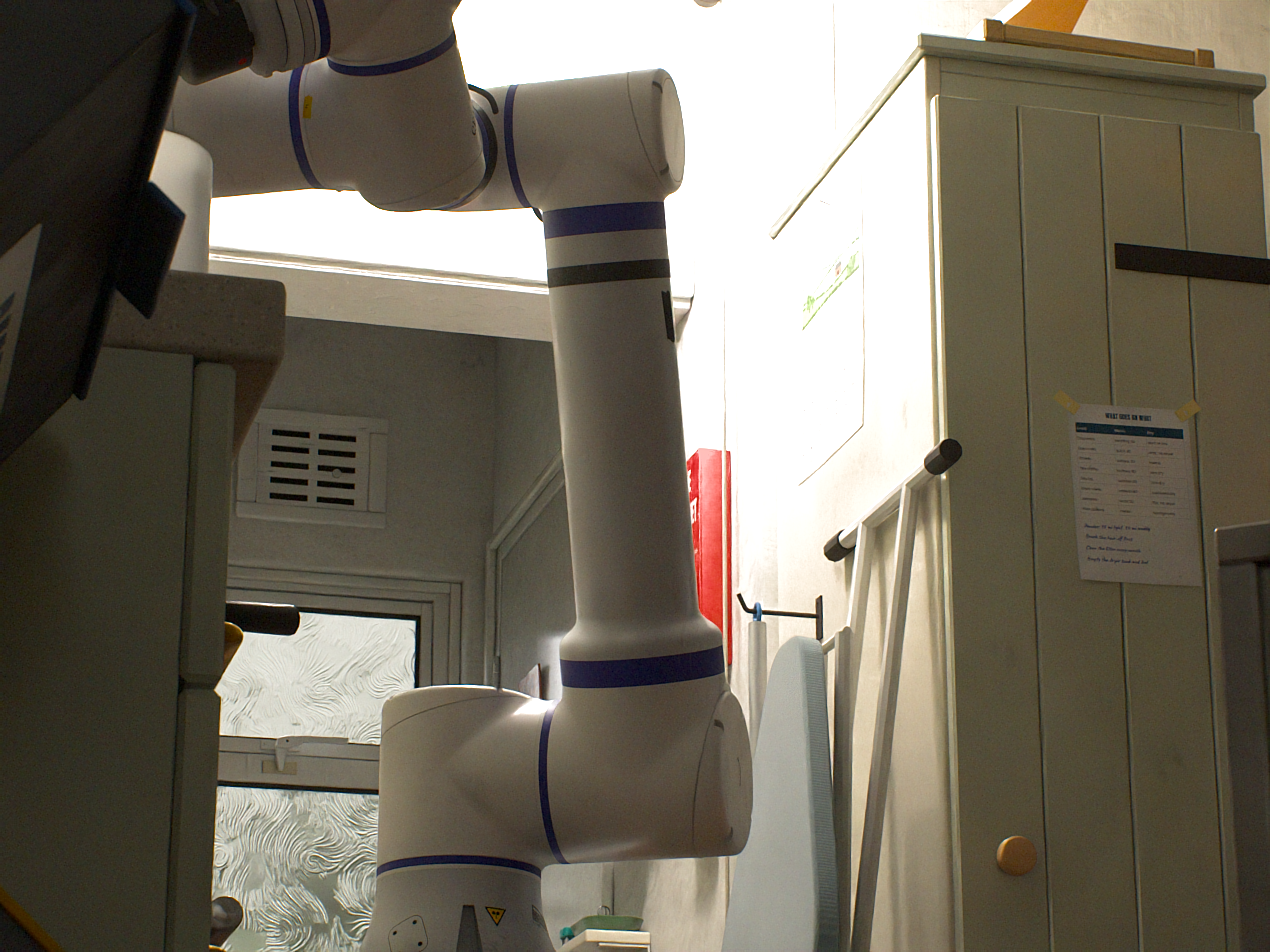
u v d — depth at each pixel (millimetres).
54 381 1252
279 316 1390
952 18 4389
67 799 1302
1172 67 3747
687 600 2957
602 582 2939
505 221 4447
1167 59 3760
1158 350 3618
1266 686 1233
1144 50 3754
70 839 1297
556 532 5227
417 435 5729
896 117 3754
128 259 1152
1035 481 3525
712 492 4223
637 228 2925
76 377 1284
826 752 3391
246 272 4377
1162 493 3561
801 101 4283
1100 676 3474
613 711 2922
